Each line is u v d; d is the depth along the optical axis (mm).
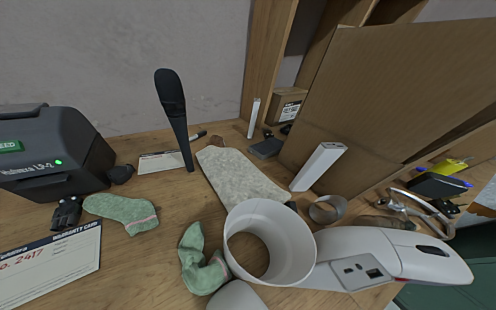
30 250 183
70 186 225
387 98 150
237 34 373
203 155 299
